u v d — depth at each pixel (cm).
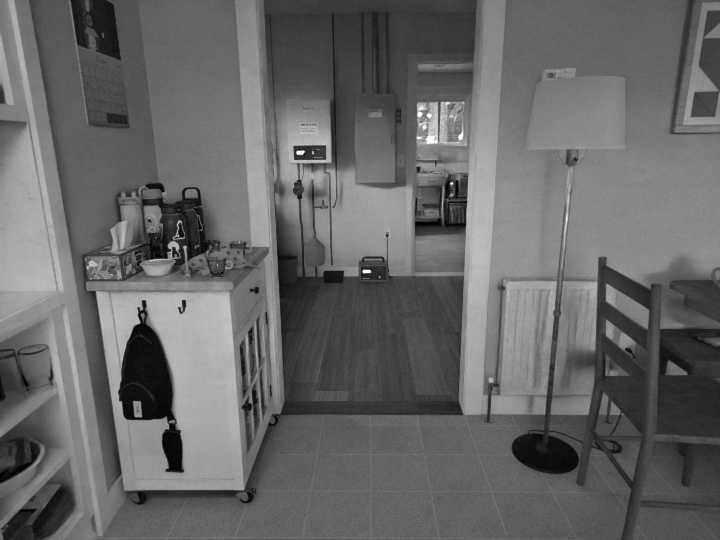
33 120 134.6
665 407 159.2
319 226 489.8
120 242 165.2
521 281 214.9
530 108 206.5
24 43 131.0
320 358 305.7
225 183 216.0
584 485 190.1
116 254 157.3
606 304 167.9
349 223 488.6
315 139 446.5
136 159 195.8
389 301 417.9
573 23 198.4
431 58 448.6
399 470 199.3
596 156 210.9
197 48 202.7
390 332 347.7
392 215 486.0
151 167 209.1
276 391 238.4
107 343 165.2
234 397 169.5
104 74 171.7
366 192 480.9
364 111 449.1
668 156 210.5
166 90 206.9
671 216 216.7
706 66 200.7
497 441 218.4
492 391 238.7
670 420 151.7
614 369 227.0
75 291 152.1
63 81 150.0
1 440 152.3
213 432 174.0
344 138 468.6
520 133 209.0
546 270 223.5
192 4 198.8
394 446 215.3
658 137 208.7
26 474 139.0
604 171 212.4
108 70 174.3
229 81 205.7
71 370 152.3
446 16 441.6
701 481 192.5
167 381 164.5
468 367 233.8
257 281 200.3
